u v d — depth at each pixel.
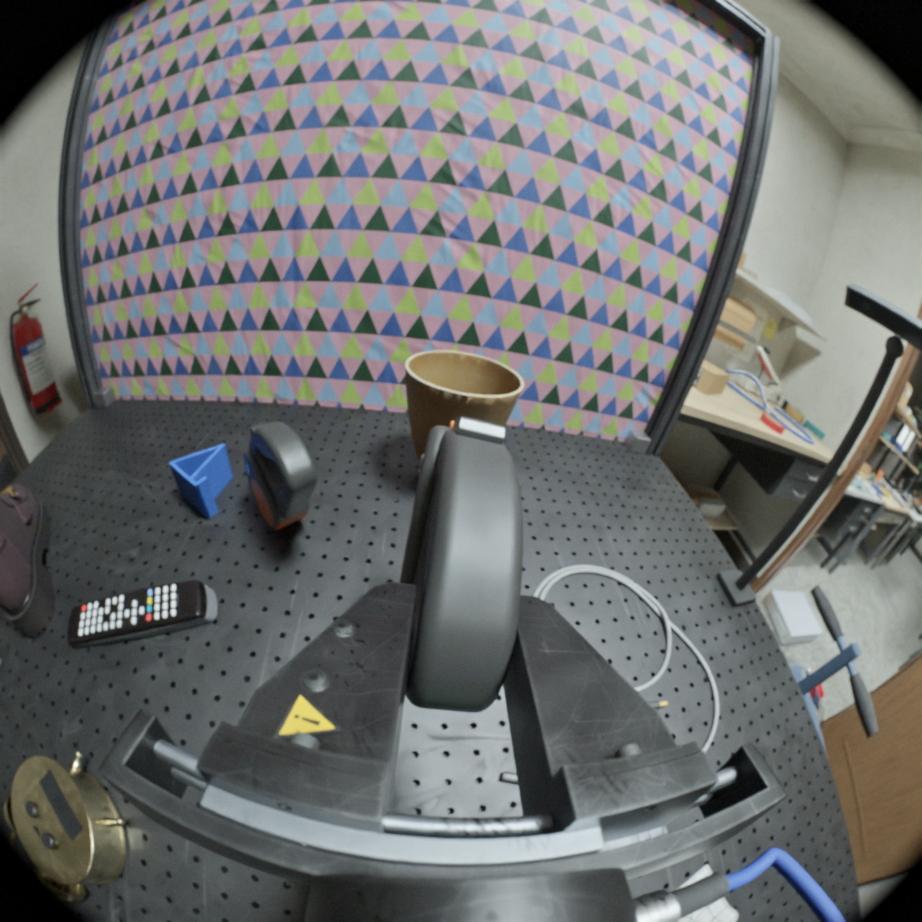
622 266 0.484
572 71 0.259
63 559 0.227
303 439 0.516
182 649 0.229
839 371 0.982
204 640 0.245
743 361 1.333
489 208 0.421
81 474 0.332
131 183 0.251
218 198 0.334
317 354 0.543
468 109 0.311
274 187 0.350
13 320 0.403
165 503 0.354
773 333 1.223
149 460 0.400
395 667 0.080
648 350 0.586
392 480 0.481
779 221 0.858
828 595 1.543
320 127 0.300
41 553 0.198
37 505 0.228
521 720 0.080
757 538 1.509
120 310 0.395
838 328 0.944
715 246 0.444
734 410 0.871
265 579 0.317
